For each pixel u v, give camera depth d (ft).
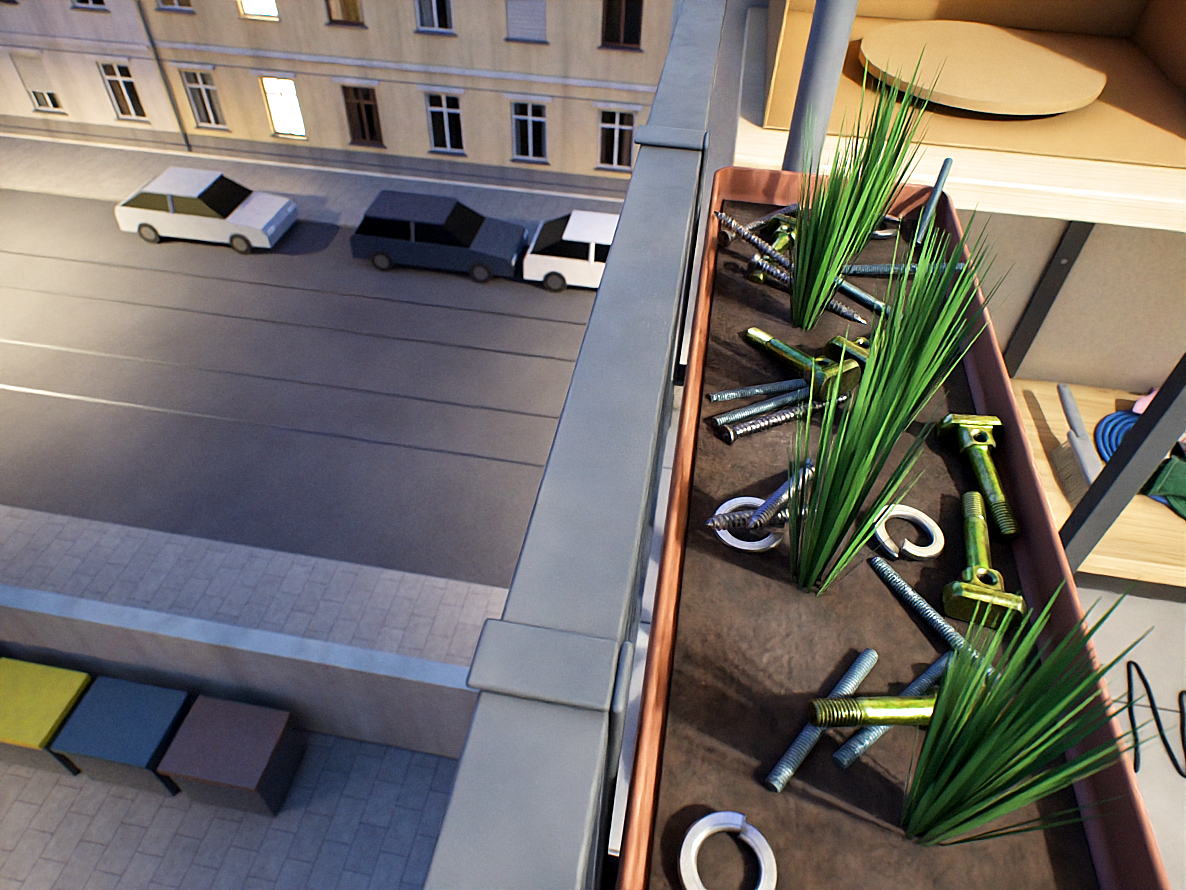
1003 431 1.288
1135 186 2.770
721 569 1.130
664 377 1.121
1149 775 4.192
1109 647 4.738
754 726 0.964
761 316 1.570
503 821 0.686
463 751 0.730
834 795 0.907
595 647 0.794
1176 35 3.460
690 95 1.844
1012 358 5.282
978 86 3.126
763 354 1.484
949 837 0.808
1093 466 4.532
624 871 0.779
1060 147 2.954
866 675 1.016
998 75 3.216
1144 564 4.288
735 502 1.212
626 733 4.295
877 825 0.884
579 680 0.768
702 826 0.856
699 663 1.023
